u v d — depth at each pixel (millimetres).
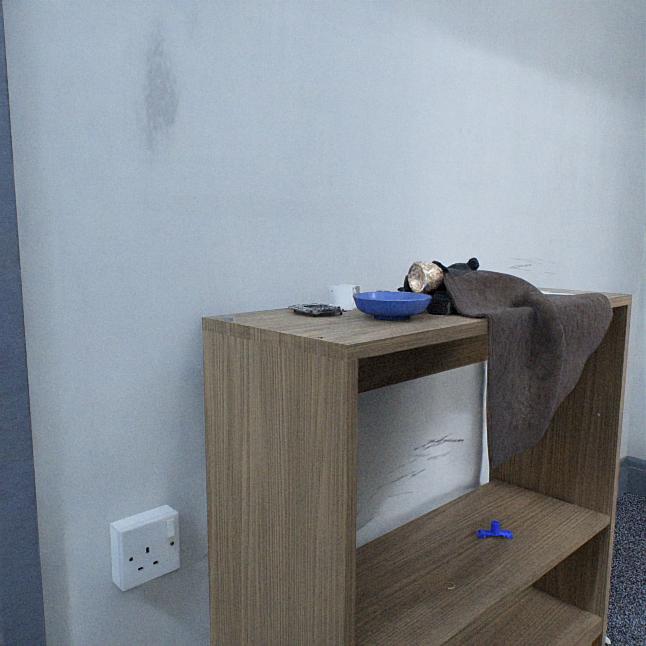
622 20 1734
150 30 794
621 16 1727
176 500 899
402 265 1192
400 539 1148
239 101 898
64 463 779
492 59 1322
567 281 1679
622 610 1460
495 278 952
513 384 914
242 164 913
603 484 1251
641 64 1856
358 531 1189
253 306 956
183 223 857
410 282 911
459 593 979
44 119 718
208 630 965
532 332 928
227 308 923
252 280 949
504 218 1425
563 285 1665
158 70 807
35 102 709
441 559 1079
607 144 1756
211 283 899
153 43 798
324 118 1014
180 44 824
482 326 838
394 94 1123
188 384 891
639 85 1863
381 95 1100
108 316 797
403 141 1154
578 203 1673
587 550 1290
